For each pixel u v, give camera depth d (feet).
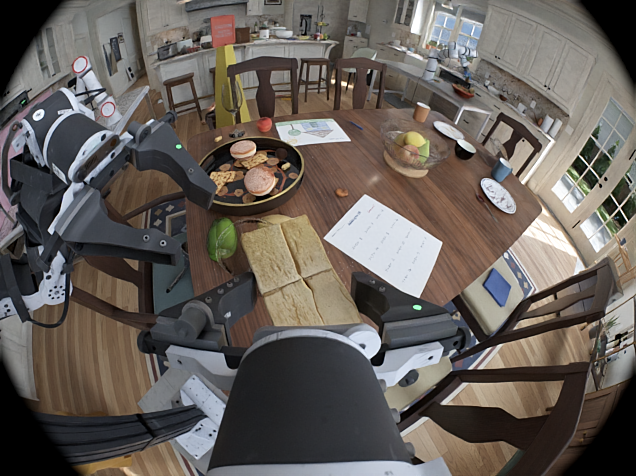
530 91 5.845
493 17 4.765
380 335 0.342
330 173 2.319
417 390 1.854
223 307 0.407
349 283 1.586
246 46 6.774
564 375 0.662
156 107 7.735
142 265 2.295
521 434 0.547
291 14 10.624
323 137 2.760
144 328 1.840
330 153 2.554
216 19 3.110
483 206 2.328
